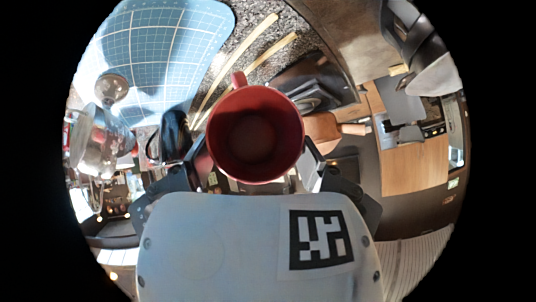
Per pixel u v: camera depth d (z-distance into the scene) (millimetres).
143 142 285
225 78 175
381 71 335
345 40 201
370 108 1255
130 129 188
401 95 609
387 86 727
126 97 96
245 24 85
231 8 61
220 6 54
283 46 129
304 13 74
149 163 286
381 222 1469
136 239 2002
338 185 64
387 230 1325
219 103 93
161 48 69
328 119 299
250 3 59
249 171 134
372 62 282
